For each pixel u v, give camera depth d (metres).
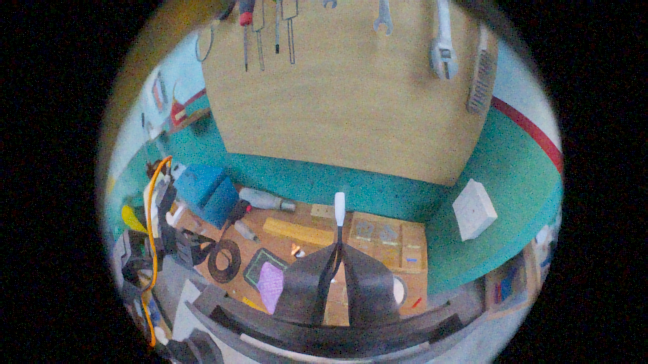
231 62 0.211
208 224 0.430
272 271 0.305
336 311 0.261
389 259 0.348
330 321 0.241
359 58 0.179
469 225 0.167
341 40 0.164
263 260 0.357
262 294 0.274
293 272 0.061
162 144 0.825
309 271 0.063
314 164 0.389
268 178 0.496
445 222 0.307
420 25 0.100
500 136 0.109
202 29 0.120
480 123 0.153
